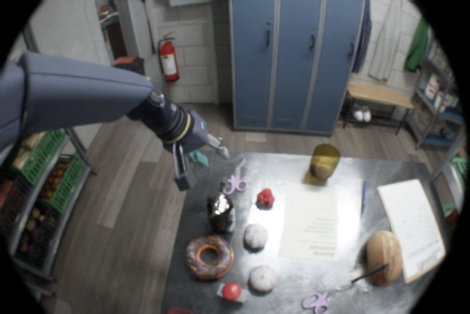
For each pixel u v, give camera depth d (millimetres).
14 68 67
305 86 1542
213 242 444
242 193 561
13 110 72
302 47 1310
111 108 195
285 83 1552
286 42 1303
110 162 1811
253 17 1200
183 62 1984
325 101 1610
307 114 1736
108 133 2095
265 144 1874
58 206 1313
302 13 1120
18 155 1028
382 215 474
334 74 1415
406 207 470
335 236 455
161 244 1304
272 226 493
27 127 100
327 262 416
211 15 1572
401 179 544
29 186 992
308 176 585
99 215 1440
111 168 1762
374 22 1334
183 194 1568
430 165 1573
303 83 1526
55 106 115
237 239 476
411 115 1854
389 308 294
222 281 409
